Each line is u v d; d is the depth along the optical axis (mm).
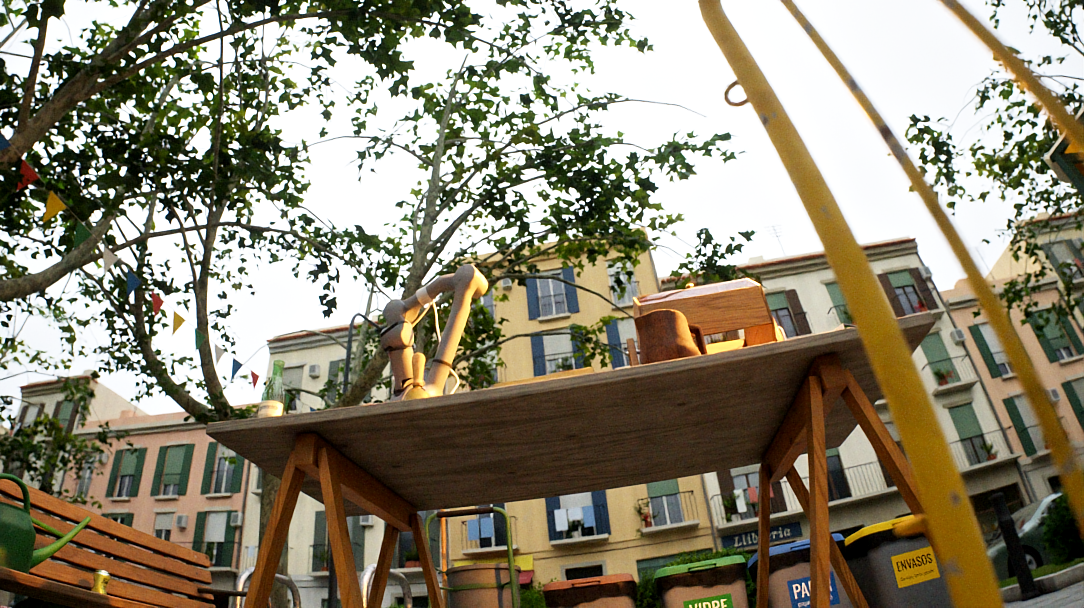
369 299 12182
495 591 2588
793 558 2360
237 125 7377
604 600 2435
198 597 2396
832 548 1314
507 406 1090
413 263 7377
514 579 2503
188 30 8358
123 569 1992
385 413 1084
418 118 8521
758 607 1279
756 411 1234
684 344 1172
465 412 1099
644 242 7763
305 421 1102
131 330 6893
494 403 1075
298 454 1107
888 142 378
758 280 6757
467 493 1539
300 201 8943
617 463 1425
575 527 18568
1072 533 3779
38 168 4073
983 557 298
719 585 2404
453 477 1417
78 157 4016
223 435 1132
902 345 391
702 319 1370
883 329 401
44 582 1269
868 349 410
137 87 4921
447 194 11187
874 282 426
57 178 7078
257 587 977
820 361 1030
